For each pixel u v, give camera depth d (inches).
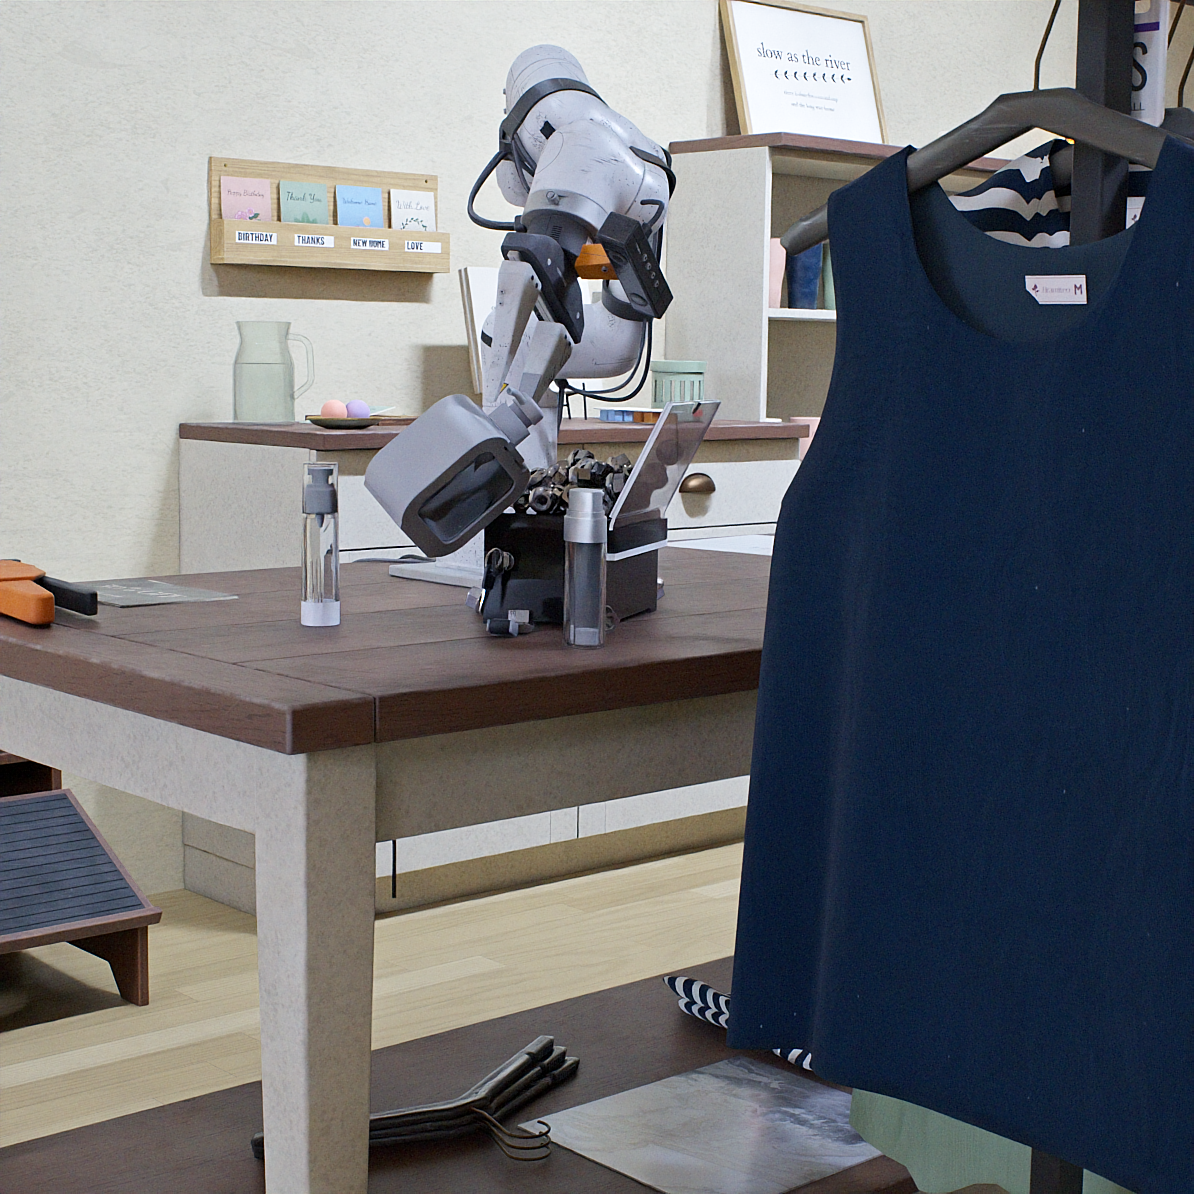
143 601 76.71
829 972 56.20
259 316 156.13
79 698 68.89
